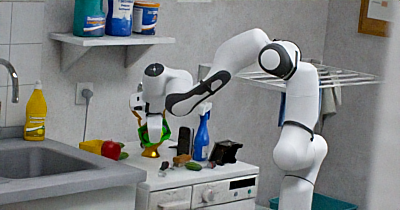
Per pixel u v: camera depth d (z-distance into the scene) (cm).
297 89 362.9
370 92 524.4
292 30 521.0
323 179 547.4
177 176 398.9
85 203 364.9
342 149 538.0
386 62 40.8
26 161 397.8
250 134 513.0
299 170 372.7
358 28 524.5
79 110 432.9
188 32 469.6
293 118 364.2
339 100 512.2
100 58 435.8
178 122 475.7
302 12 523.9
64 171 391.1
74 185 354.4
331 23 537.6
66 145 405.2
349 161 535.6
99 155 394.1
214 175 407.5
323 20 537.1
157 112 389.6
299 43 526.8
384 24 515.0
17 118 410.2
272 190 533.4
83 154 393.4
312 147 366.6
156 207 387.5
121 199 376.8
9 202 336.4
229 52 371.1
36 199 349.2
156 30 455.4
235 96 500.0
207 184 405.1
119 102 447.9
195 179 400.1
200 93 374.3
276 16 510.4
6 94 404.4
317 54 538.9
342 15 532.7
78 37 408.9
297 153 359.4
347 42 531.7
